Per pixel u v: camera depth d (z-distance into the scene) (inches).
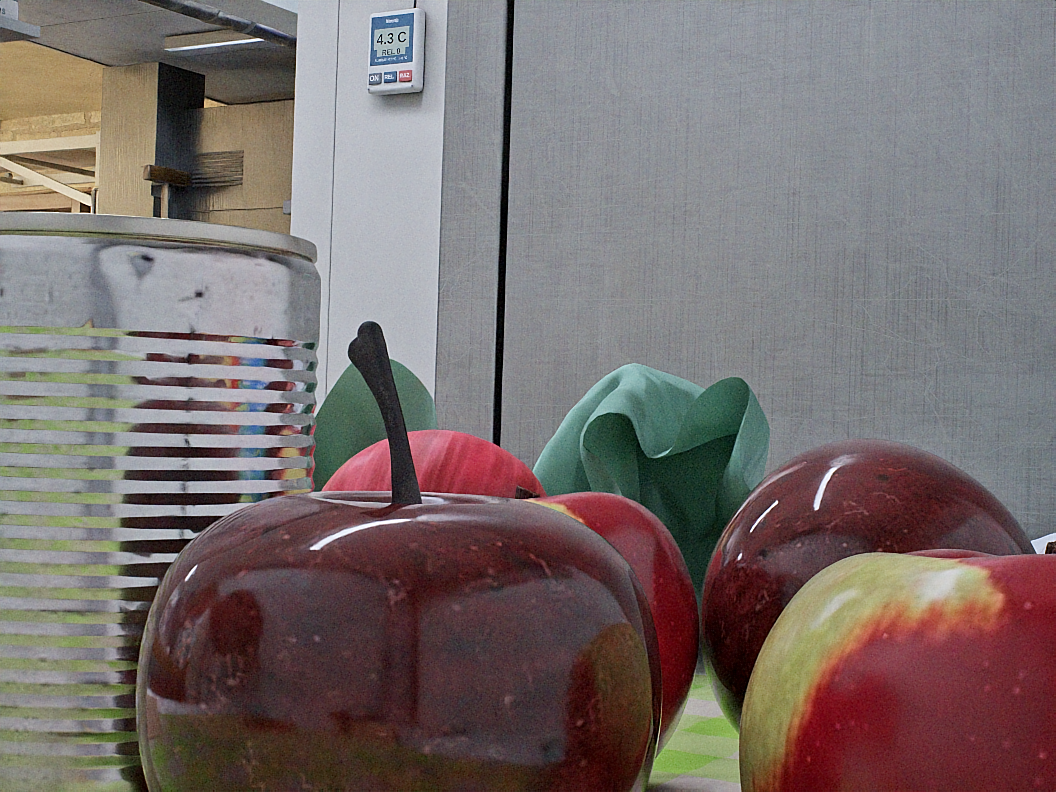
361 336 9.31
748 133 44.98
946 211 42.04
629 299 46.76
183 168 252.83
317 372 94.18
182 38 237.16
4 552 9.99
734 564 13.11
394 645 7.70
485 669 7.76
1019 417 40.94
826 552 12.51
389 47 90.78
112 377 10.01
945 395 41.93
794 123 44.28
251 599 7.95
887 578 8.29
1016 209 41.12
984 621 7.74
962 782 7.49
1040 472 40.63
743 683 12.88
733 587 13.01
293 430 10.95
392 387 9.23
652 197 46.47
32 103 357.51
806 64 44.15
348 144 93.46
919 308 42.34
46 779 9.93
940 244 42.10
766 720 8.44
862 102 43.30
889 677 7.84
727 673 13.03
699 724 16.42
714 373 45.31
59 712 9.95
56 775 9.94
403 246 91.26
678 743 15.43
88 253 9.98
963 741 7.53
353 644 7.70
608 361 47.06
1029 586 7.80
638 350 46.57
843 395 43.35
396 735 7.63
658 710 8.75
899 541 12.41
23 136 376.04
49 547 9.96
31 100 353.88
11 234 10.07
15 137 377.73
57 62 312.65
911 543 12.40
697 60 45.85
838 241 43.54
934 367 42.10
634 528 12.52
